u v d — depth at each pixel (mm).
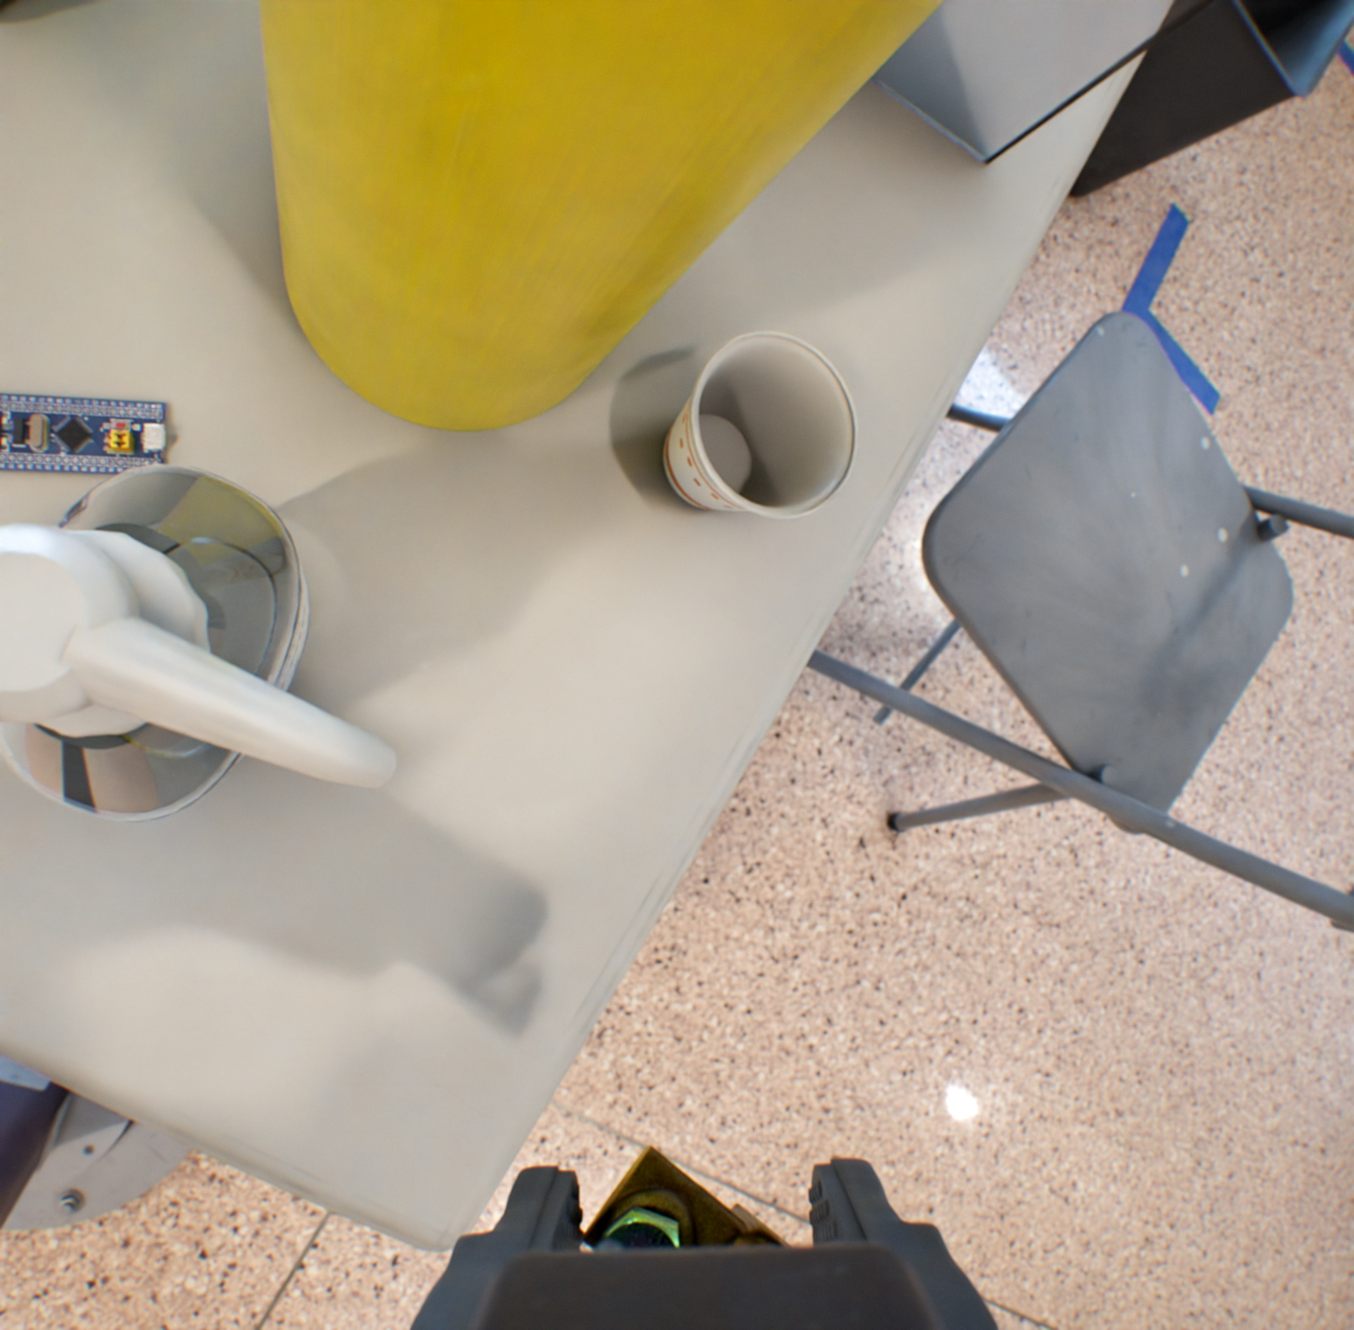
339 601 281
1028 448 747
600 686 312
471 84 121
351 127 146
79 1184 828
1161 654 805
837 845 1201
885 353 356
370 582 284
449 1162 291
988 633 729
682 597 323
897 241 359
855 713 1211
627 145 130
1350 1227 1650
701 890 1128
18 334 246
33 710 98
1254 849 1521
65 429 249
